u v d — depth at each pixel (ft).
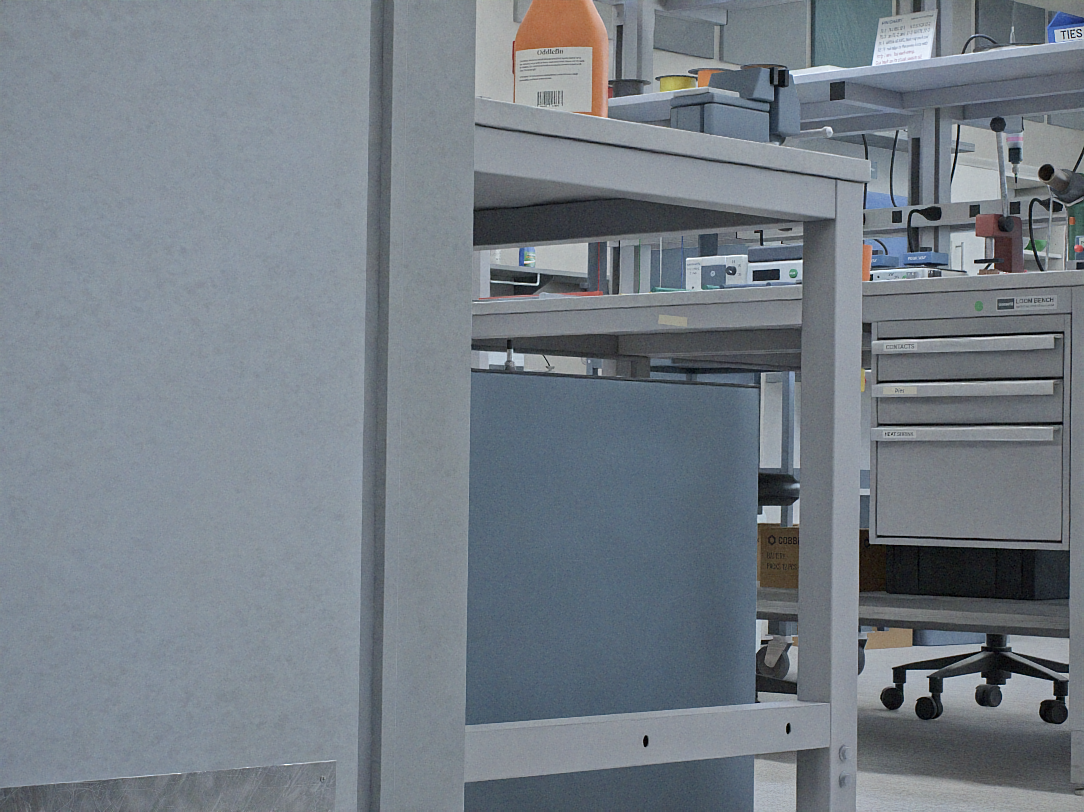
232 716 7.119
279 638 7.236
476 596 9.185
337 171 7.400
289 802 7.249
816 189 9.850
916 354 15.667
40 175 6.710
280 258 7.253
